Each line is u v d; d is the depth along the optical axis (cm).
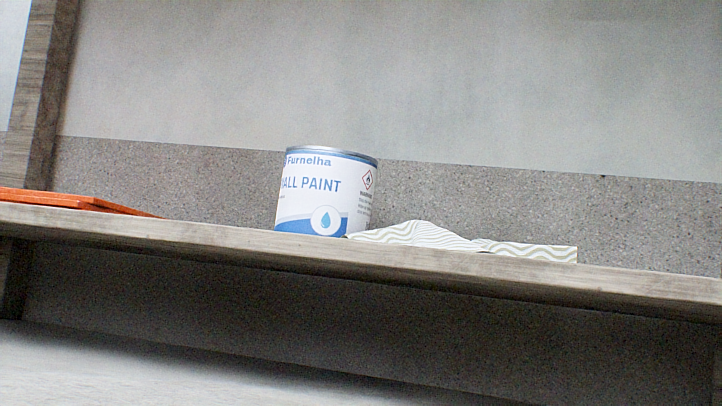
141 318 156.9
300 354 146.1
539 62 140.6
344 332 144.2
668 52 134.3
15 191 119.5
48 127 164.4
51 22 163.3
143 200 160.6
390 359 141.0
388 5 150.7
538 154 138.3
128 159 163.0
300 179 121.5
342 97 150.8
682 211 130.1
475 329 137.3
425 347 139.4
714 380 117.6
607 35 137.7
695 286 81.9
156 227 101.7
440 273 90.3
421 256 90.9
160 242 105.5
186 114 160.4
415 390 124.6
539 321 134.3
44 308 163.9
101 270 161.2
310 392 100.2
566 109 138.0
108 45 168.5
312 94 152.8
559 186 136.5
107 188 163.5
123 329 157.8
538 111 139.4
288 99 154.1
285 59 155.6
